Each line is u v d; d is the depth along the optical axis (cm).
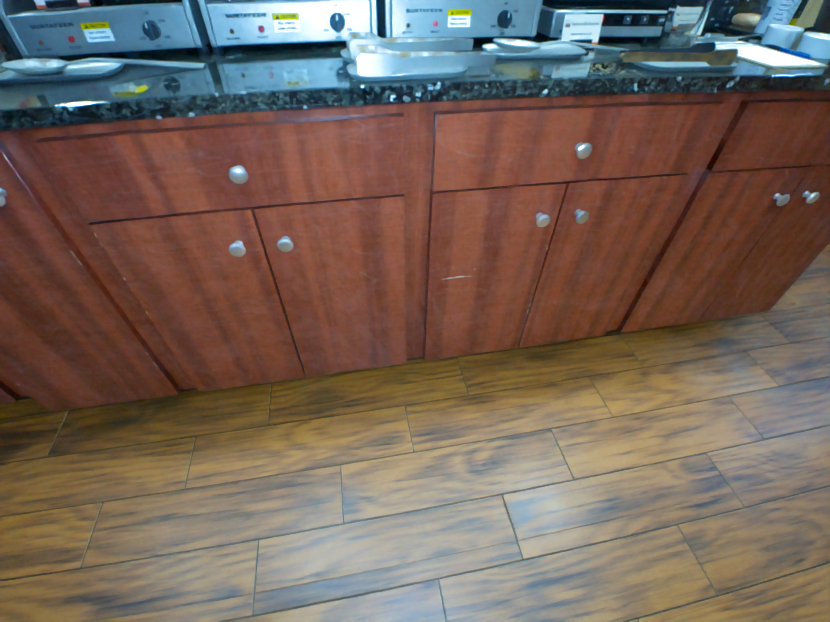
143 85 60.1
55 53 69.8
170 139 62.4
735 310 128.3
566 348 133.9
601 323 119.5
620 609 81.8
